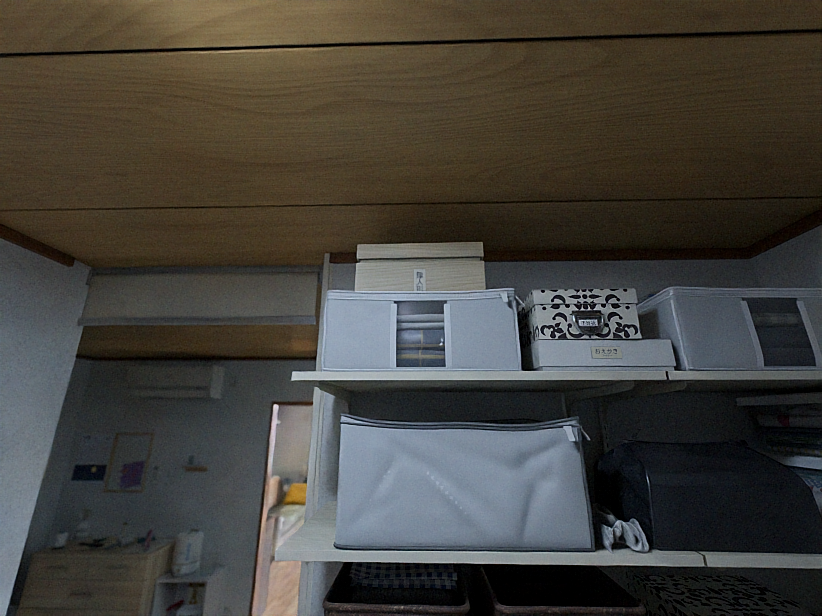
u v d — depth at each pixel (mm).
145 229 1155
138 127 746
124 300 1393
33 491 1227
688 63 609
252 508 3252
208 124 738
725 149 805
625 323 800
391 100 681
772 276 1195
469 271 951
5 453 1145
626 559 668
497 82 644
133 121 731
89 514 3176
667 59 602
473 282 942
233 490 3300
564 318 809
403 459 736
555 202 1007
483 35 565
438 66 615
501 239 1216
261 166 862
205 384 3352
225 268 1428
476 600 874
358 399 1180
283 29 556
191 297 1388
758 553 675
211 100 682
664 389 843
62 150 811
